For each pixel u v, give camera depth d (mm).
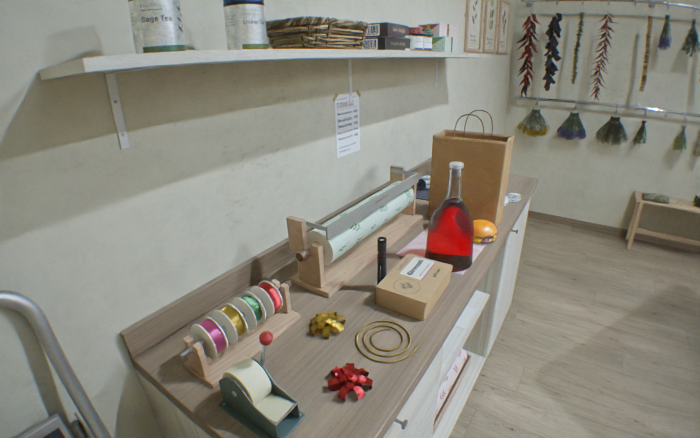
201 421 616
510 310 2254
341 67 1181
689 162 2622
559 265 2715
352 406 643
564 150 3175
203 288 880
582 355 1861
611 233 3157
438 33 1379
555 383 1707
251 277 1008
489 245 1186
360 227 1052
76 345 659
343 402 652
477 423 1539
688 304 2162
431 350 766
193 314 867
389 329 826
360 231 1051
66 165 593
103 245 676
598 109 2904
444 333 815
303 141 1102
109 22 597
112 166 662
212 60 560
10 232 534
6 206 523
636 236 3038
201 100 793
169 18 529
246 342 786
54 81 547
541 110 3172
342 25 833
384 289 882
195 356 680
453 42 1459
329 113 1179
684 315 2068
